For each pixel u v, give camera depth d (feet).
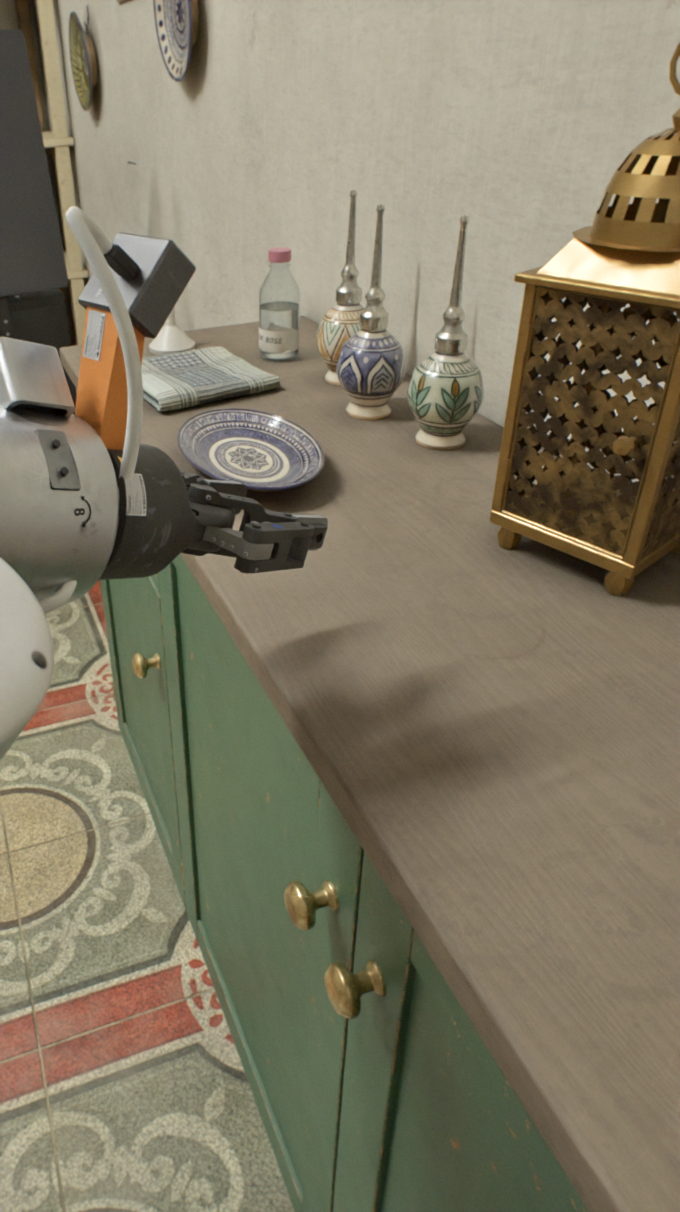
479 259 3.047
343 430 3.109
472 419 3.150
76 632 6.867
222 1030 3.959
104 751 5.645
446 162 3.118
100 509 1.235
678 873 1.380
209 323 6.229
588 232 1.950
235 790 2.752
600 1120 1.068
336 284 4.161
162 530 1.387
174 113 6.037
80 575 1.259
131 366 1.236
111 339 1.291
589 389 2.326
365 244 3.810
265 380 3.469
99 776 5.445
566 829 1.468
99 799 5.271
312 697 1.808
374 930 1.718
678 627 1.966
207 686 2.842
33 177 5.852
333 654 1.936
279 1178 3.424
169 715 3.558
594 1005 1.195
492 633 1.979
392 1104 1.864
